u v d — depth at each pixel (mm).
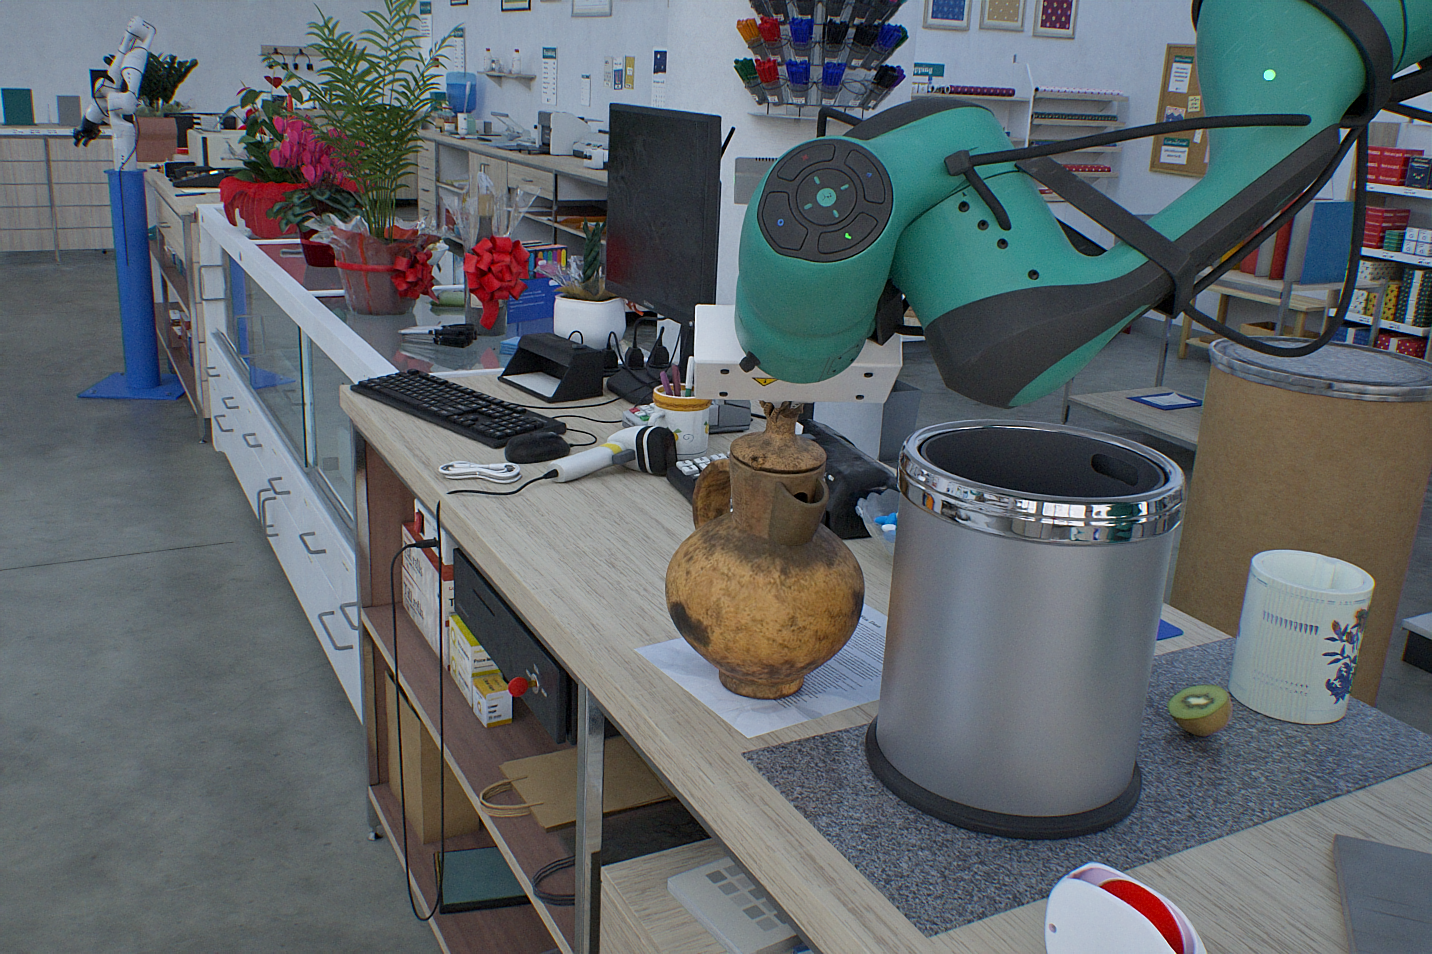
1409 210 6391
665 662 1306
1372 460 2979
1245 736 1204
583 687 1375
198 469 4763
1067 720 1002
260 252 3722
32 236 8764
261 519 3771
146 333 5726
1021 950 897
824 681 1281
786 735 1175
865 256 660
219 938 2270
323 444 3261
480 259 2660
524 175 8542
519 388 2326
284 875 2455
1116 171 8320
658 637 1362
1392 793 1119
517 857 1688
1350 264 804
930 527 1011
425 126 12944
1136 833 1040
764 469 1160
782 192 666
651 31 8157
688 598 1185
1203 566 3272
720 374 874
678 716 1200
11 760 2791
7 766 2767
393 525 2406
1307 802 1096
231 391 4369
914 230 709
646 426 1890
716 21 4251
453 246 10519
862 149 666
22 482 4534
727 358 851
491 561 1587
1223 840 1039
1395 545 3081
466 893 2202
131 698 3085
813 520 1160
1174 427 5382
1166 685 1301
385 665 2483
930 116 712
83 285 8188
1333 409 2960
